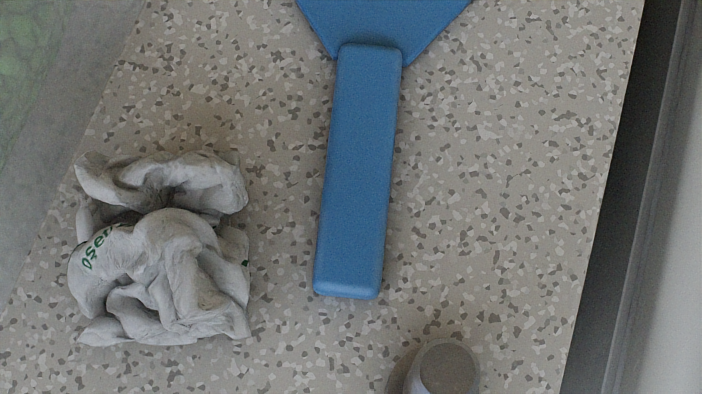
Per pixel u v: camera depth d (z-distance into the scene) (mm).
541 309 380
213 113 399
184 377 369
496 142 398
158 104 399
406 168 394
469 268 383
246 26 410
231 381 369
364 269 371
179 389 368
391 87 392
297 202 389
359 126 387
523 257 385
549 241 387
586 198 392
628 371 437
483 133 399
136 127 396
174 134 396
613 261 535
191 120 398
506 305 380
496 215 390
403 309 378
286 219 387
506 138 398
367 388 370
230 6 412
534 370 373
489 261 384
